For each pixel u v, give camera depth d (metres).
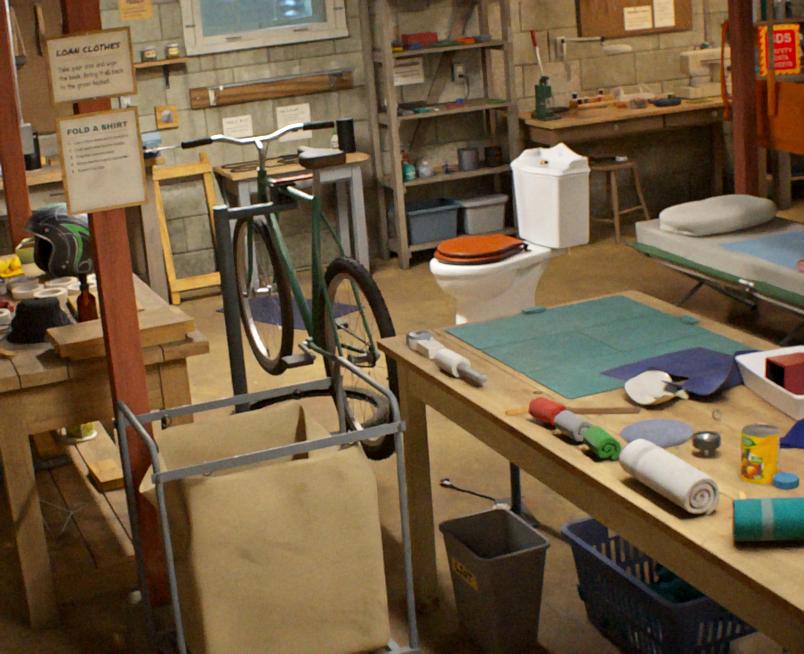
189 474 3.324
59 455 5.055
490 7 8.266
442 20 8.187
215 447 3.792
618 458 2.880
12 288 4.895
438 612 4.027
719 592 2.493
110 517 4.489
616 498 2.723
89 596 4.178
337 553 3.507
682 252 6.045
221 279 4.947
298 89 7.958
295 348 6.748
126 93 3.604
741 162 6.695
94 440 5.217
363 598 3.575
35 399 3.986
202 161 7.852
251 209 4.918
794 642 2.283
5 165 5.528
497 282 6.271
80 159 3.603
